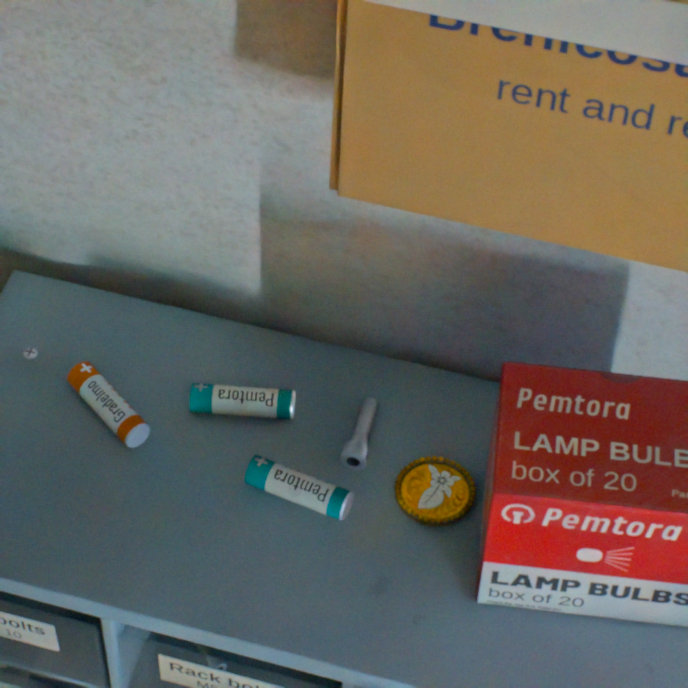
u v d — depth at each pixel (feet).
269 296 2.808
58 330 2.793
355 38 2.105
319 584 2.496
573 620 2.467
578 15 1.992
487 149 2.170
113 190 2.720
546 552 2.359
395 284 2.700
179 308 2.830
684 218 2.160
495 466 2.298
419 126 2.174
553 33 2.019
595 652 2.434
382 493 2.601
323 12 2.328
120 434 2.622
